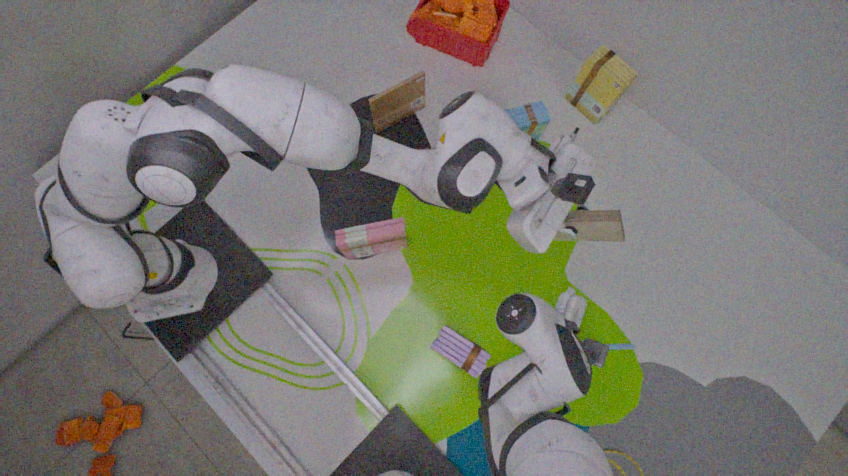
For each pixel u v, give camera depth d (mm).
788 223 1169
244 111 553
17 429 1772
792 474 1021
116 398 1783
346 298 1126
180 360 1057
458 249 1157
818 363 1083
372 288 1132
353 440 1042
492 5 1215
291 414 1057
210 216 1143
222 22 1433
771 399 1062
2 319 1632
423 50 1308
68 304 1837
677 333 1101
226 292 1094
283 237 1166
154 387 1811
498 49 1309
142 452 1750
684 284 1132
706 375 1076
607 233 829
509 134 690
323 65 1297
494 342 1097
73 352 1847
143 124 571
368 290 1131
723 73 1004
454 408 1059
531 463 459
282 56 1305
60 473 1732
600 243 1160
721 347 1093
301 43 1316
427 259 1150
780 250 1154
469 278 1138
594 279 1136
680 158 1220
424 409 1059
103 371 1827
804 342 1095
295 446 1039
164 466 1737
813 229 1126
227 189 1201
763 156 1081
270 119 561
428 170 708
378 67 1294
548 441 479
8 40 1044
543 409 697
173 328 1072
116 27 1202
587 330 1104
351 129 619
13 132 1198
